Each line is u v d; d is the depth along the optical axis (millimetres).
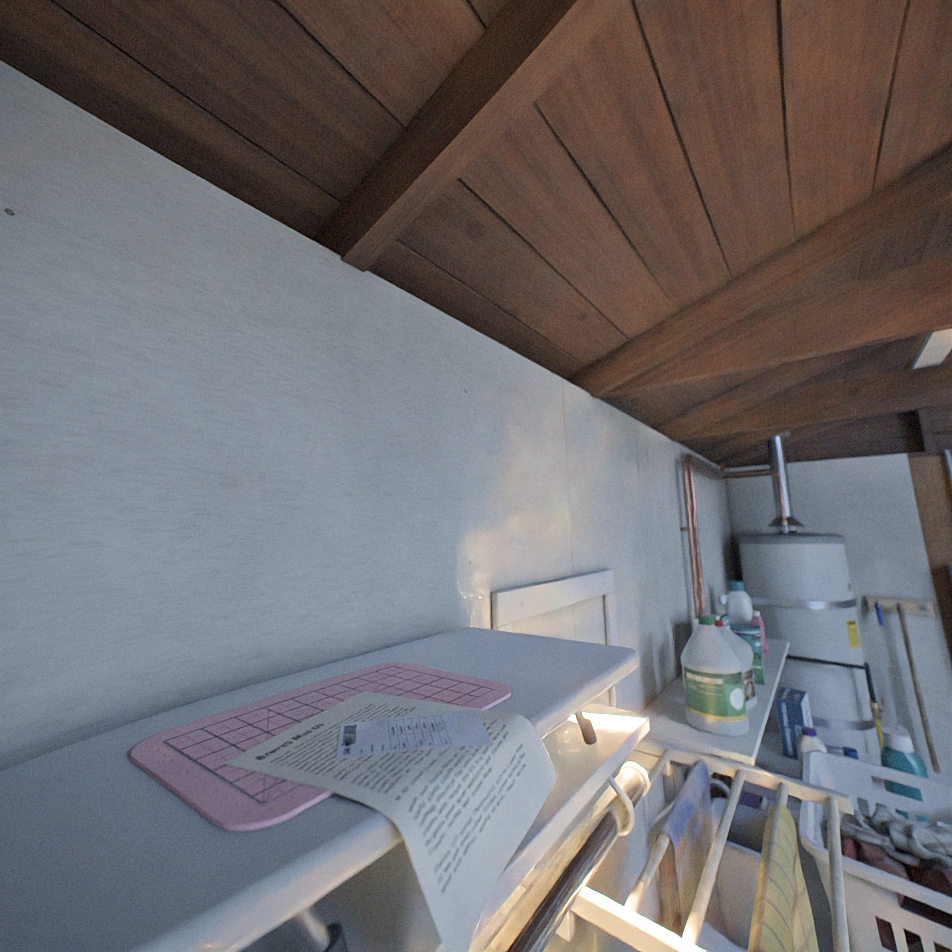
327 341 625
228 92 522
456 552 790
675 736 1227
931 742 2362
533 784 336
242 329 532
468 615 796
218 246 520
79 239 422
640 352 1271
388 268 816
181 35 473
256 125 557
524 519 979
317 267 626
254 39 488
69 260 414
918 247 1266
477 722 360
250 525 513
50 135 417
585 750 504
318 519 583
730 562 2914
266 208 654
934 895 962
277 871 215
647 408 1849
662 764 1076
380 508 666
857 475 2693
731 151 787
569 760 482
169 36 471
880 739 2135
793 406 1807
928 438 2542
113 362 429
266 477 534
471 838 281
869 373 2255
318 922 250
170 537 449
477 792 297
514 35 503
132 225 456
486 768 312
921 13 676
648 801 1351
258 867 217
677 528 1970
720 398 1932
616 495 1430
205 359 495
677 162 776
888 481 2611
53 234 408
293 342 583
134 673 416
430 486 757
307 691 443
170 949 185
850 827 1221
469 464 847
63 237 413
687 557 2052
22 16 441
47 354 394
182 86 507
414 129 592
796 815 1629
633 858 1219
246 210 553
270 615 519
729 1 582
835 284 1324
